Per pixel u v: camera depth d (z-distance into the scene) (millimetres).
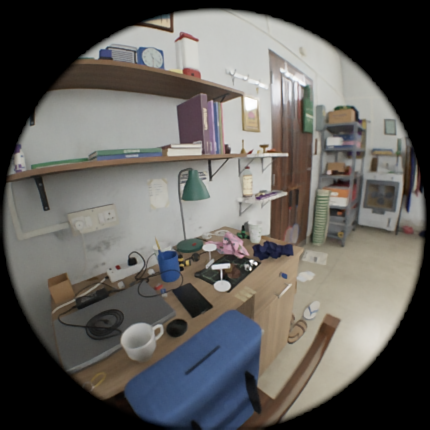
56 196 643
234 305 574
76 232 686
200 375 283
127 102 750
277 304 852
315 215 2431
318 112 2054
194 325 507
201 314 546
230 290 639
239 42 1098
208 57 970
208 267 791
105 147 731
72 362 361
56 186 637
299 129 1854
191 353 323
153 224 948
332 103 2483
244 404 393
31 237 594
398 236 2500
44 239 636
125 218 846
